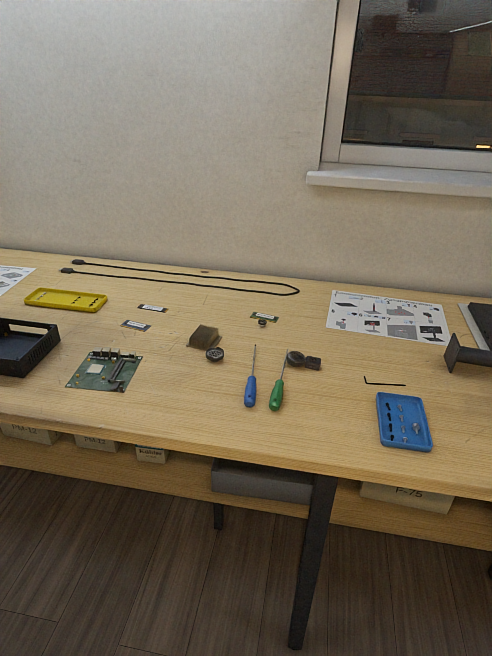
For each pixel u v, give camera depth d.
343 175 1.102
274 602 1.289
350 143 1.222
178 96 1.100
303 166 1.136
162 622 1.235
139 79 1.096
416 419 0.793
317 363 0.907
